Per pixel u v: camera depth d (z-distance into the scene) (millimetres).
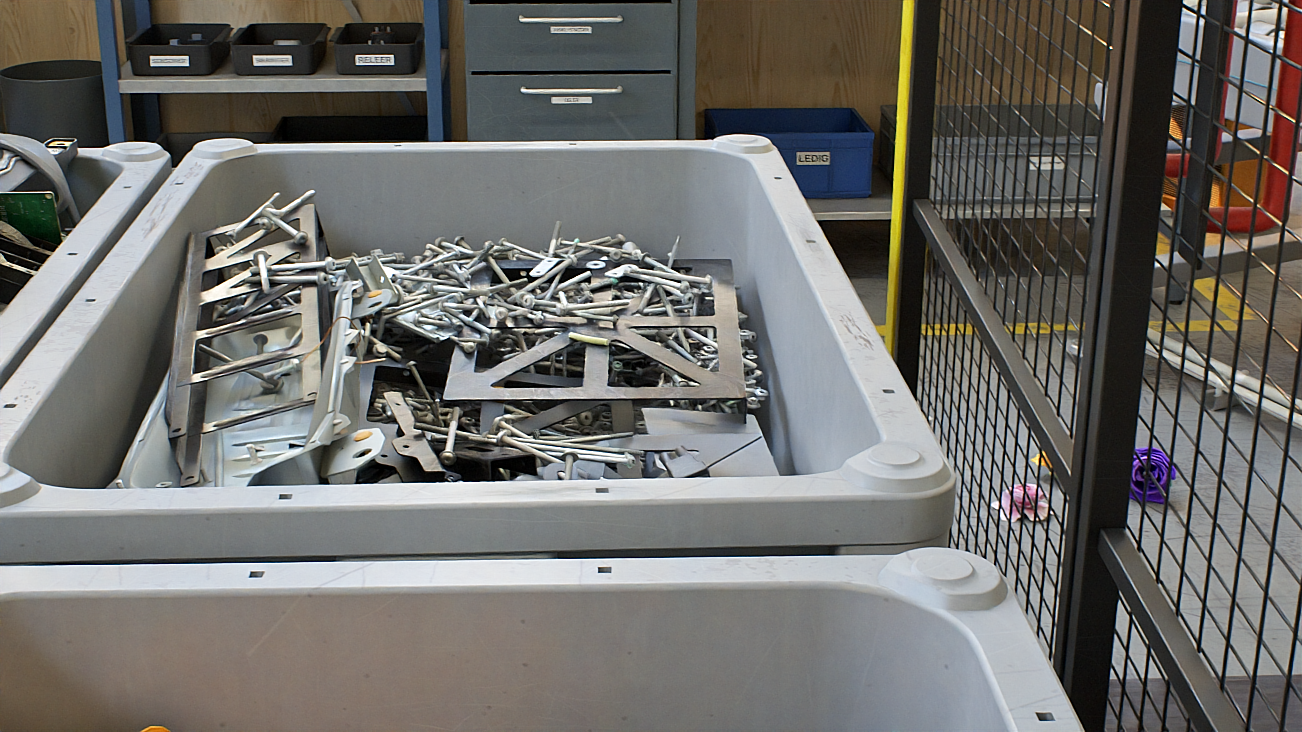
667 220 2458
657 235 2464
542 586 1206
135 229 2026
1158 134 1218
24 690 1213
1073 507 1362
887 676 1220
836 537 1356
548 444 1869
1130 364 1276
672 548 1352
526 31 3977
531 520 1335
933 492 1356
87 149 2394
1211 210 1186
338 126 4645
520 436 1915
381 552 1337
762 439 1951
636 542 1347
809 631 1223
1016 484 3301
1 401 1520
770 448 2160
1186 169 1327
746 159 2372
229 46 4515
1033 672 1100
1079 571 1343
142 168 2296
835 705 1241
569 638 1218
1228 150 3805
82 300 1782
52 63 4549
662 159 2429
